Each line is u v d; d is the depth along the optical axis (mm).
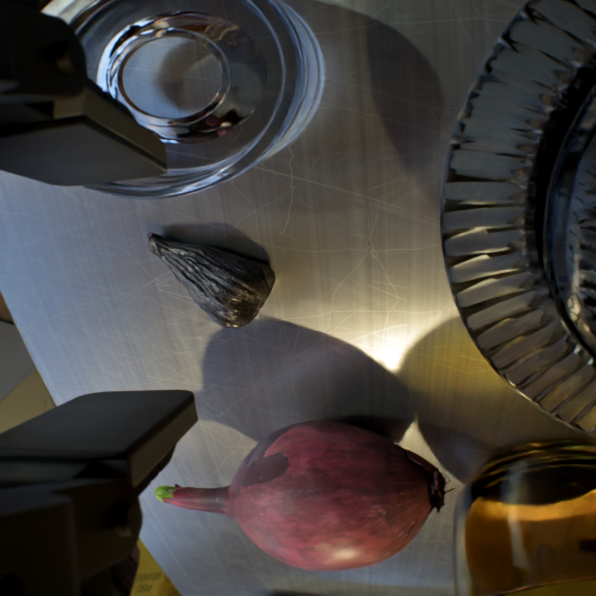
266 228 170
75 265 189
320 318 187
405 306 179
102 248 183
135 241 179
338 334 190
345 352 194
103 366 217
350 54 134
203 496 198
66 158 76
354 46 133
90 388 227
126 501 58
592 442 205
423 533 259
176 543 304
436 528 255
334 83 140
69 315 203
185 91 146
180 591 357
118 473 63
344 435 183
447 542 262
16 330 1377
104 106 66
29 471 58
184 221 172
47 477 57
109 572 59
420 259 168
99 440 68
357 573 297
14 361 1263
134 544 57
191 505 199
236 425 226
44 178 88
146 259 183
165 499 205
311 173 157
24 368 1251
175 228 174
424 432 213
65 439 68
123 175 93
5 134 60
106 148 73
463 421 207
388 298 178
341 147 151
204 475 252
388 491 165
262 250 175
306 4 127
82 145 69
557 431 203
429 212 159
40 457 64
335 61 136
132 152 77
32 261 191
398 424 212
